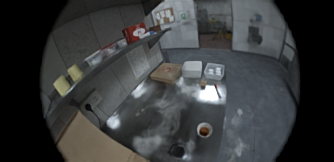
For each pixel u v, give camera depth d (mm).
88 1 182
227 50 3027
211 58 2735
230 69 2086
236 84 1648
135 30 501
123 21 544
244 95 1380
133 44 421
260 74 1633
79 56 332
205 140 362
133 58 718
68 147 137
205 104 529
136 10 614
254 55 2389
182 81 753
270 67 1691
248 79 1646
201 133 371
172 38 3745
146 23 763
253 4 1347
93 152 213
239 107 1241
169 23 3308
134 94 730
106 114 538
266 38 1767
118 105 637
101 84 496
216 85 604
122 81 655
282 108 786
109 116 562
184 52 3551
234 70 2017
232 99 1410
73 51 291
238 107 1249
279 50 1566
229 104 1355
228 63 2320
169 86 740
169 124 480
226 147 853
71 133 176
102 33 431
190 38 3395
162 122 498
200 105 533
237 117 1125
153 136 436
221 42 3872
